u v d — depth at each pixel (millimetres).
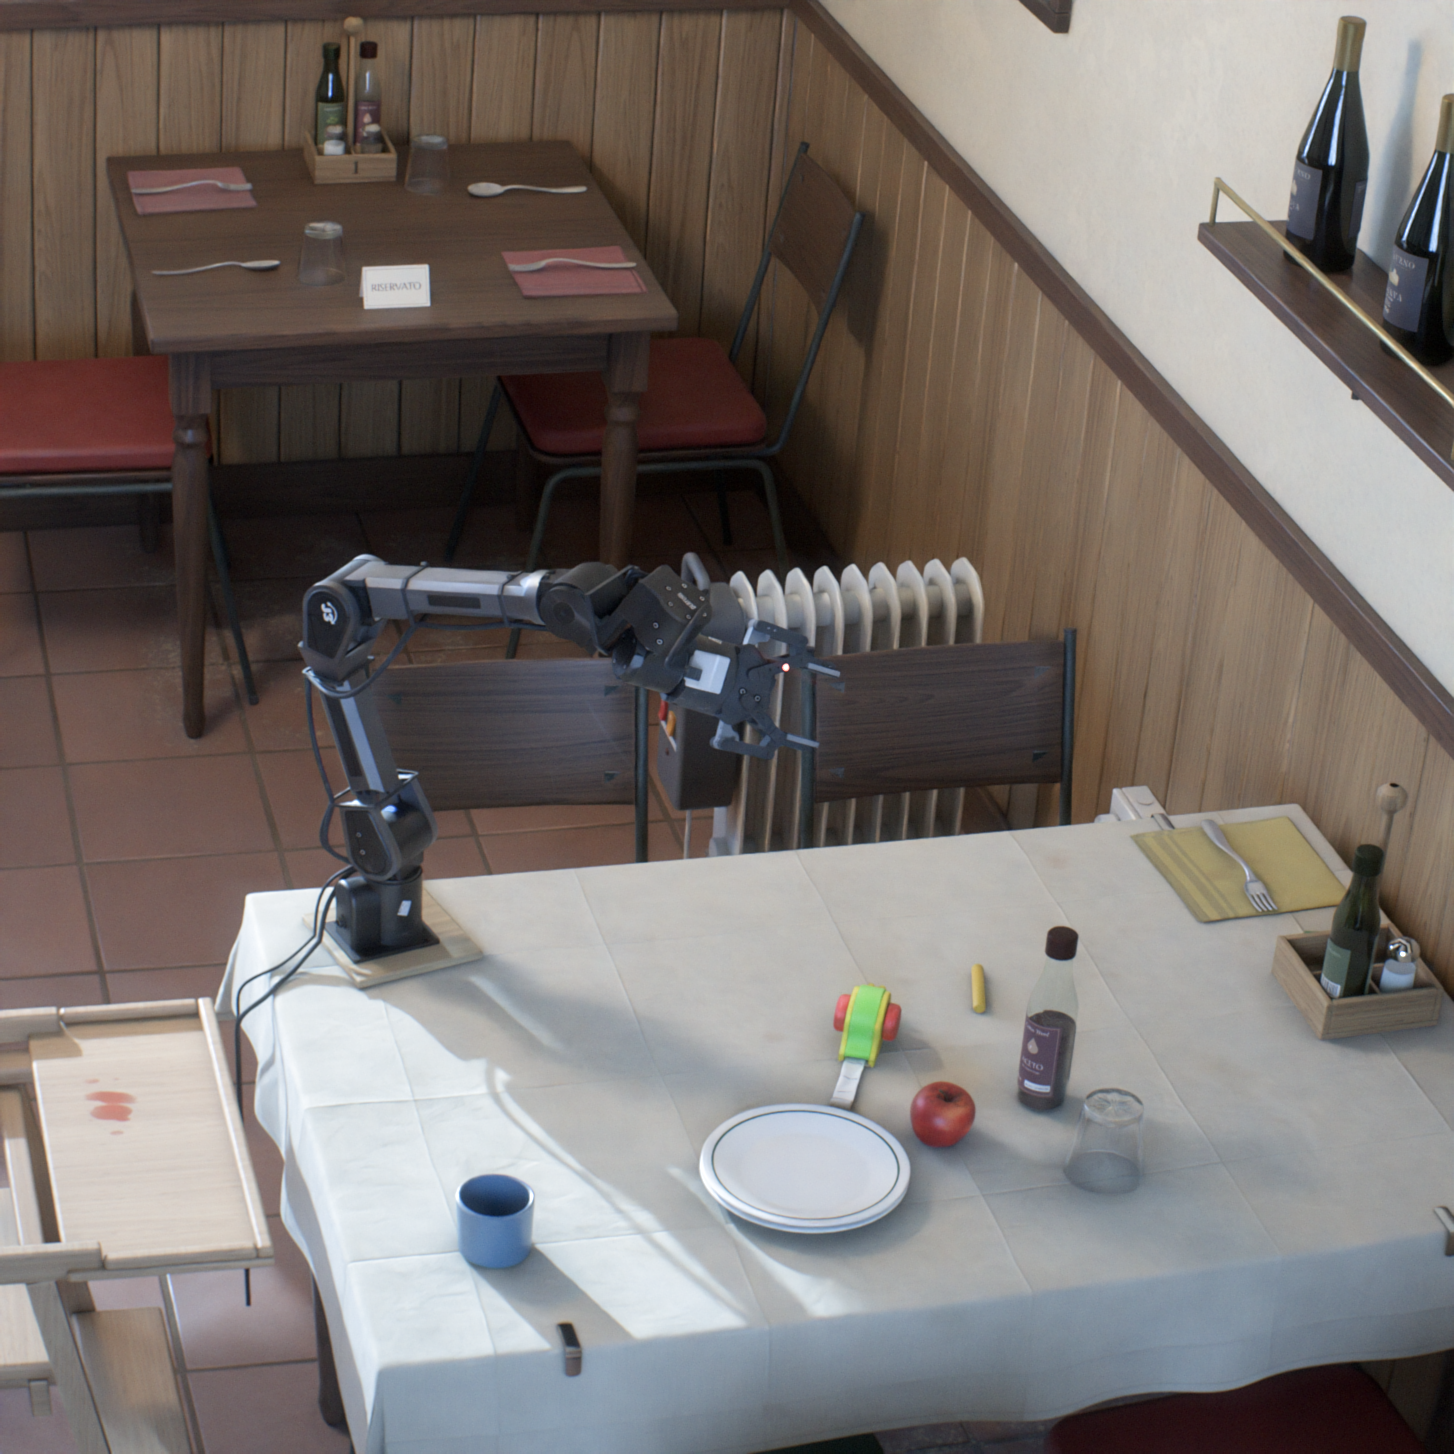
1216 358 4240
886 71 5456
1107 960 3620
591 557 6010
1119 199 4522
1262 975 3616
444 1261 3044
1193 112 4263
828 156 5792
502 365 5169
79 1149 3160
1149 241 4429
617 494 5320
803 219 5670
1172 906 3731
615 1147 3234
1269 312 4077
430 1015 3409
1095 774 4730
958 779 4172
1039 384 4861
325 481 6038
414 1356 2913
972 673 4147
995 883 3745
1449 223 3456
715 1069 3371
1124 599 4591
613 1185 3177
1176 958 3634
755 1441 3049
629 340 5201
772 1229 3138
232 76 5658
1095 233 4613
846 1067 3384
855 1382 3063
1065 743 4190
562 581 3221
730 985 3513
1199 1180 3266
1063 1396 3130
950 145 5161
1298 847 3867
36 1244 3070
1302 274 3730
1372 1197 3259
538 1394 2955
